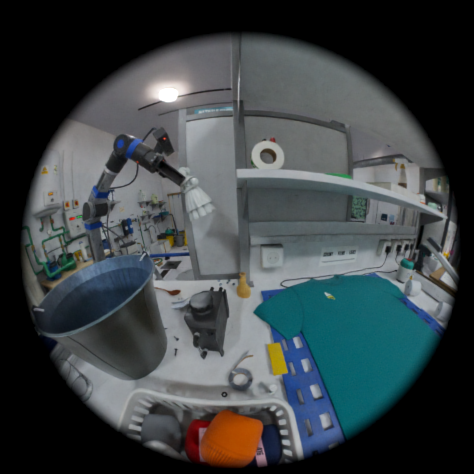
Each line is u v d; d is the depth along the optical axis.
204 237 0.616
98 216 0.323
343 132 0.437
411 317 0.230
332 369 0.204
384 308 0.318
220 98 1.376
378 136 0.353
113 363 0.139
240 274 0.495
